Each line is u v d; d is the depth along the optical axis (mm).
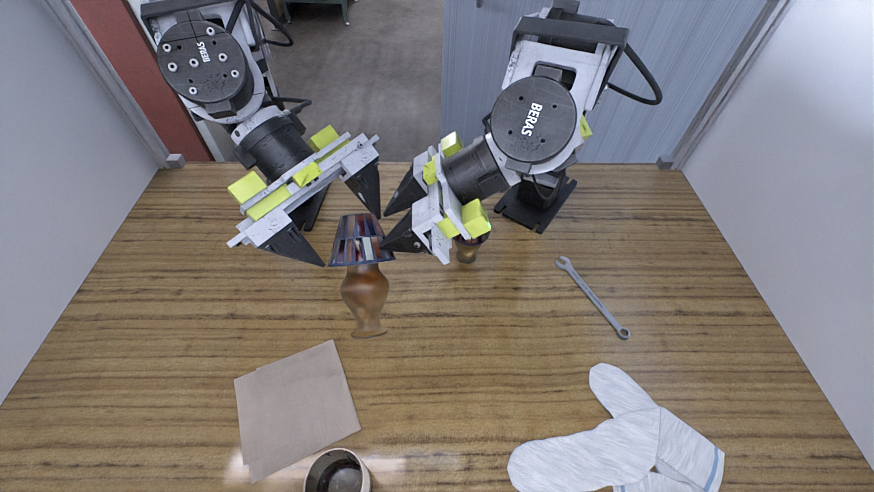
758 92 767
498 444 585
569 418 610
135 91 1693
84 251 756
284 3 3199
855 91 594
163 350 668
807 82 668
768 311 740
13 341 625
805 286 673
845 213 608
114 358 658
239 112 345
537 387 640
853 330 597
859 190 589
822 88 643
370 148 436
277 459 564
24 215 643
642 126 1766
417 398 625
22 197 640
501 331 703
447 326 707
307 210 871
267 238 379
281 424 593
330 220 867
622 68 1554
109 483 544
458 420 605
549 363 667
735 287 773
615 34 284
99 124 791
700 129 902
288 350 673
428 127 2401
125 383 632
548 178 842
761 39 747
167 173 956
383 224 862
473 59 1534
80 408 606
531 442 581
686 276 788
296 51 3007
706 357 679
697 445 575
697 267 803
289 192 398
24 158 643
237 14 326
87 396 618
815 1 654
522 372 656
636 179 975
